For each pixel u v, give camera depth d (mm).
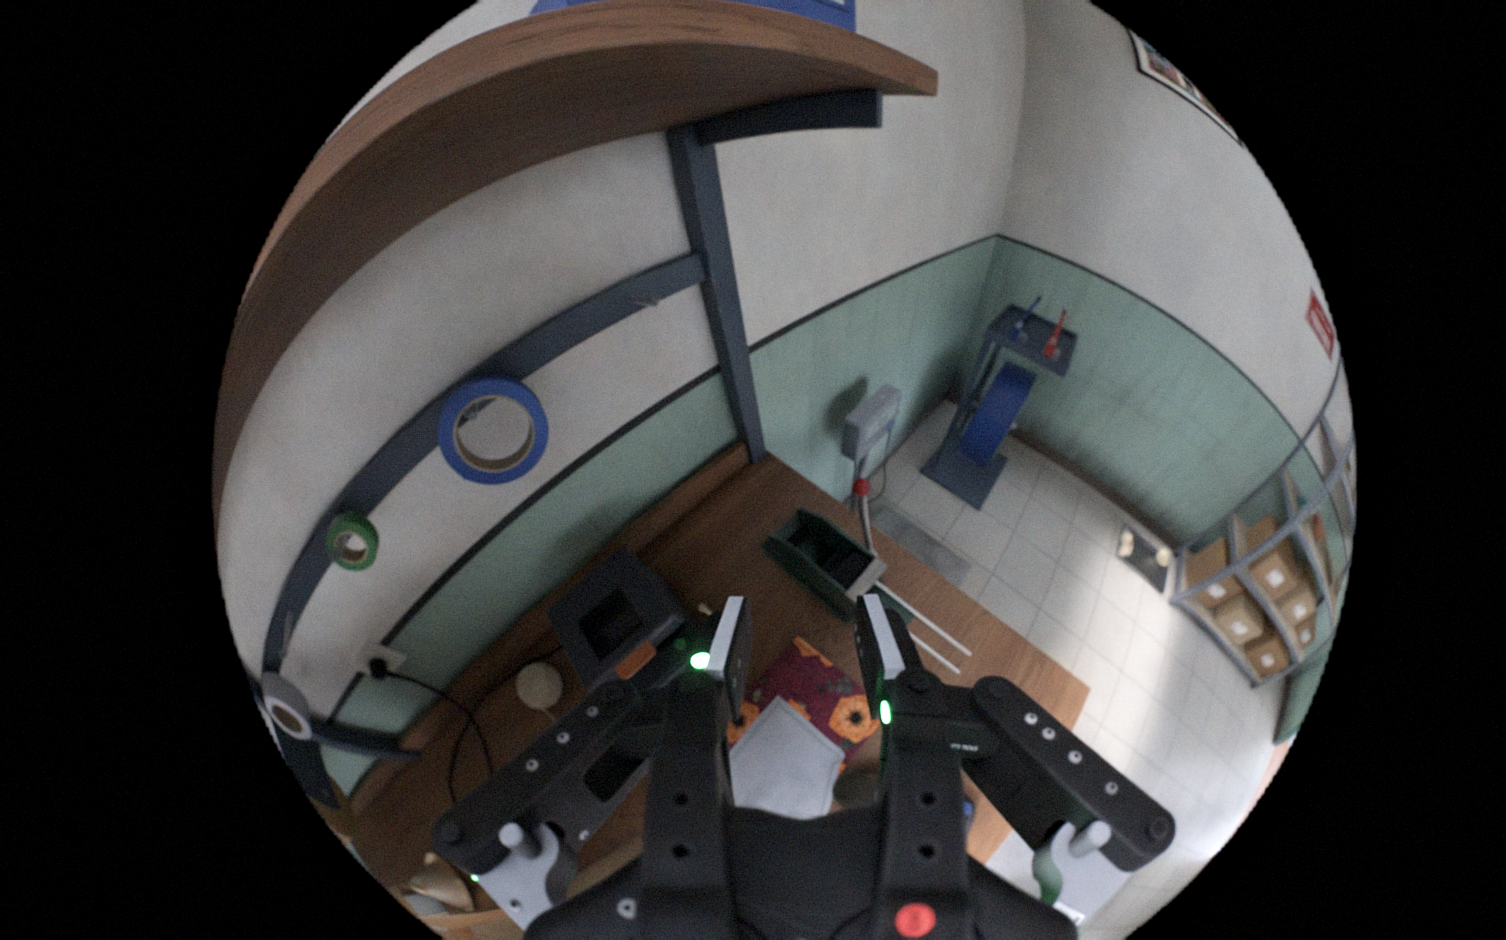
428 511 284
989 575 1368
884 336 929
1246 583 611
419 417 214
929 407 1879
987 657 438
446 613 353
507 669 458
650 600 393
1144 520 1355
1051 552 1388
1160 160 375
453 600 357
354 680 211
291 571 109
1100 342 1117
